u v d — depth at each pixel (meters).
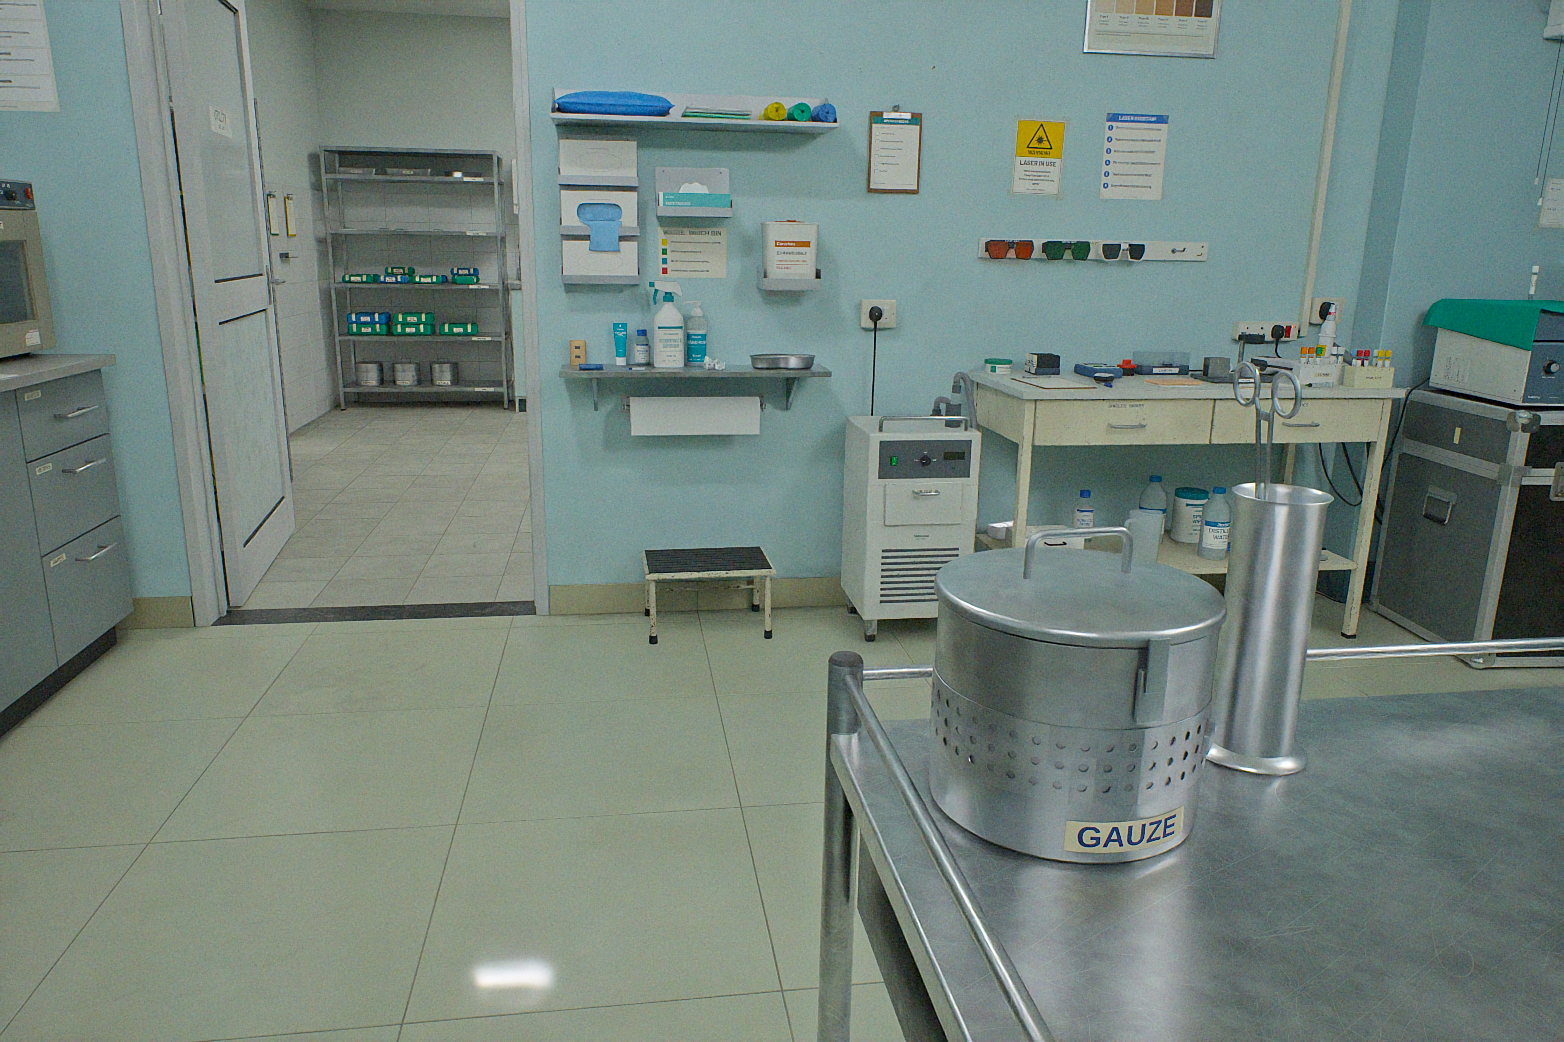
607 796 2.379
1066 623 0.565
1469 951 0.526
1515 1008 0.487
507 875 2.076
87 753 2.534
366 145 7.611
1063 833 0.588
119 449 3.209
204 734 2.640
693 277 3.335
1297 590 0.679
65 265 3.068
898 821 0.636
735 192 3.293
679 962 1.834
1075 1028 0.470
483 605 3.605
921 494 3.142
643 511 3.493
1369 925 0.545
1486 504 3.143
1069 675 0.566
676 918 1.953
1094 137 3.416
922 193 3.378
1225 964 0.513
